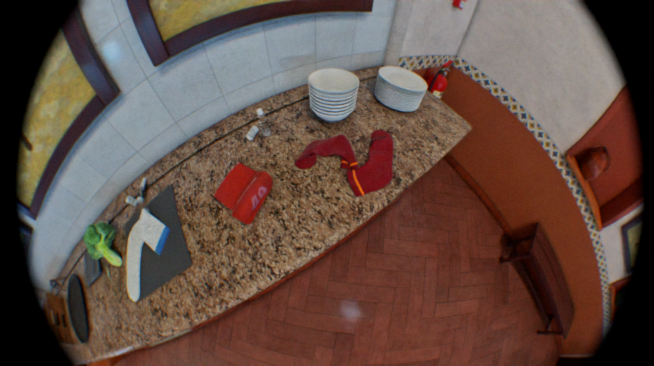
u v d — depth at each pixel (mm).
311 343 905
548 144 636
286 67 573
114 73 174
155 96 331
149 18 142
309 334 938
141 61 223
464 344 822
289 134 535
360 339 926
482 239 1268
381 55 775
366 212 423
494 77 812
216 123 563
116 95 206
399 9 524
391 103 591
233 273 337
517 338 703
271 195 434
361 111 603
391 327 964
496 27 544
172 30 221
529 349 561
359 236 1289
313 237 389
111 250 265
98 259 247
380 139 510
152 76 282
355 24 548
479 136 1205
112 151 301
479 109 1079
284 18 404
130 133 331
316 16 449
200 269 331
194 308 282
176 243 349
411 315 1000
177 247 345
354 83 470
